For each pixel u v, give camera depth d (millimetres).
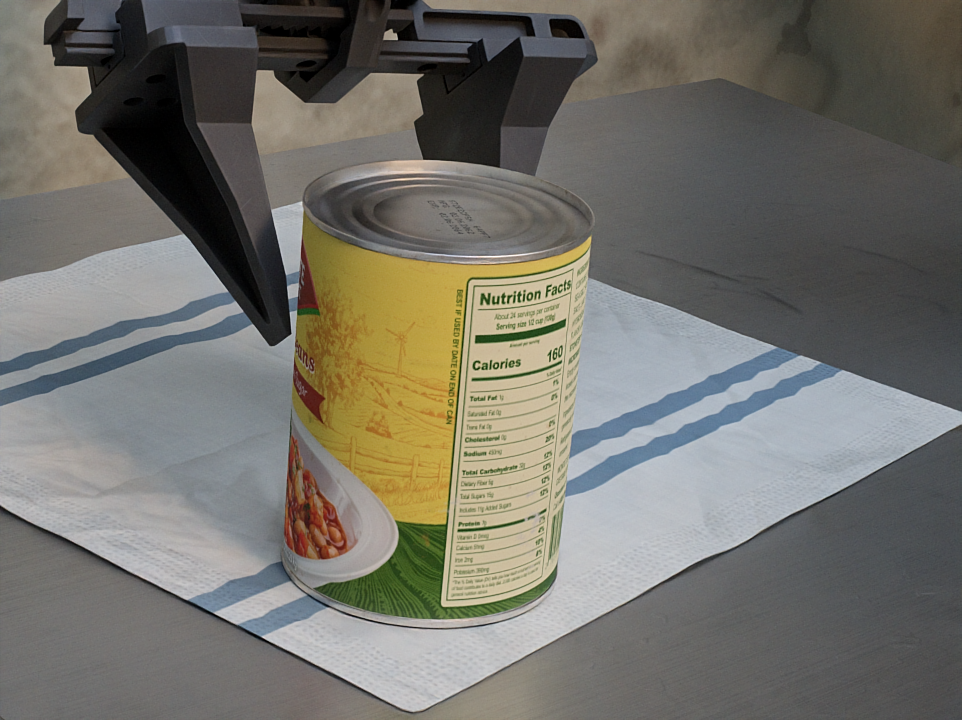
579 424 798
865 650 671
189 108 677
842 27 1277
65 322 849
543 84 727
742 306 912
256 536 712
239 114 682
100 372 813
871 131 1317
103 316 855
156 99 699
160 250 921
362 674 642
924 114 1341
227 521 719
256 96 1058
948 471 785
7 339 834
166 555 697
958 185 1066
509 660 654
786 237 986
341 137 1093
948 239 998
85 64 689
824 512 752
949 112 1355
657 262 950
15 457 748
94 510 719
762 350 869
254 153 684
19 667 635
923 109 1340
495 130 728
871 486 772
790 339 884
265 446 768
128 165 709
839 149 1102
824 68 1278
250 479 745
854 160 1088
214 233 701
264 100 1061
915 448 798
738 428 805
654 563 709
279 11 702
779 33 1249
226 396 798
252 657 649
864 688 651
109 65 690
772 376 847
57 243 926
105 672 636
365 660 649
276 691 633
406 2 739
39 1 977
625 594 692
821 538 735
